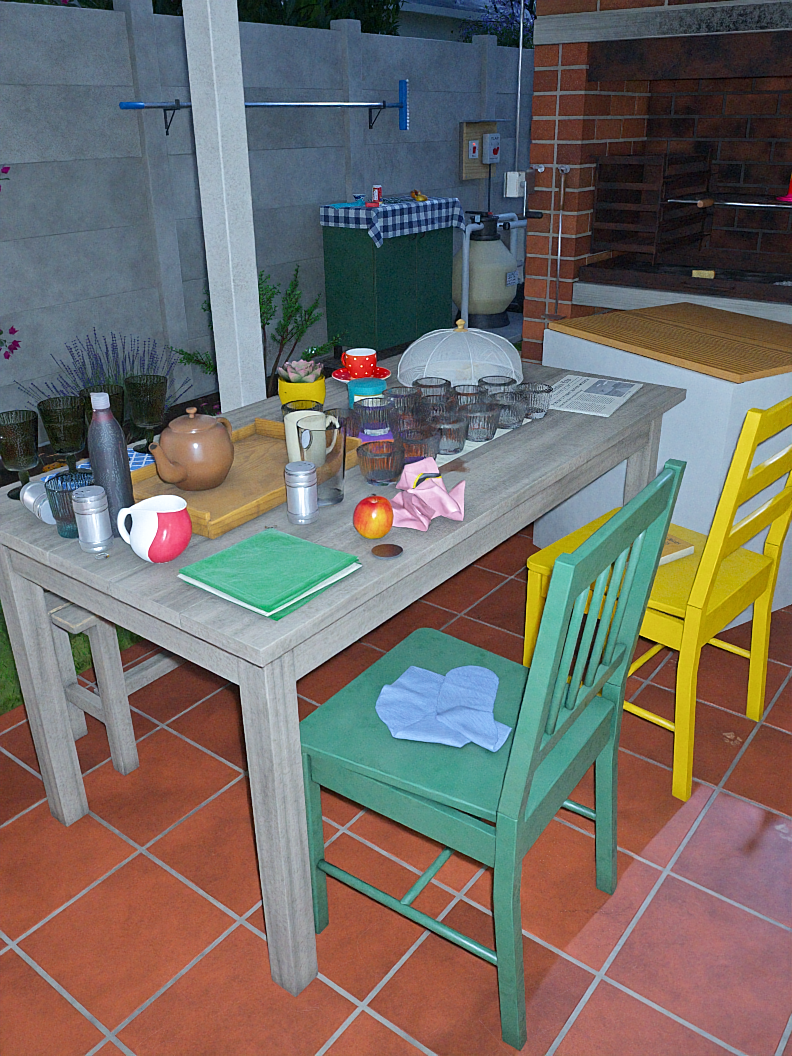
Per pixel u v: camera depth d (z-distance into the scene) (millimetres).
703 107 3524
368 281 5199
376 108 5383
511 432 1942
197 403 4771
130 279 4380
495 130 6439
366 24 8629
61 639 2065
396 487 1613
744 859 1795
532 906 1698
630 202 3709
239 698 2328
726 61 2913
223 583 1297
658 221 3284
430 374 2323
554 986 1539
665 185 3277
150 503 1397
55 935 1650
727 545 1745
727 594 1881
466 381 2294
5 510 1592
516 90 6633
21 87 3713
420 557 1417
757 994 1515
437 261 5598
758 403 2292
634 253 3867
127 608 1432
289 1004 1515
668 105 3602
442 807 1344
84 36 3876
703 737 2152
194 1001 1522
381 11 8768
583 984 1541
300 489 1488
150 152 4239
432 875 1551
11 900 1726
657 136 3672
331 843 1856
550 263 3538
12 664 2490
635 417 2026
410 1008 1505
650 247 3390
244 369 2434
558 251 3464
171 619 1269
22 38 3665
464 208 6478
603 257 3667
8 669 2467
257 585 1291
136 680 2149
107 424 1408
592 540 1112
